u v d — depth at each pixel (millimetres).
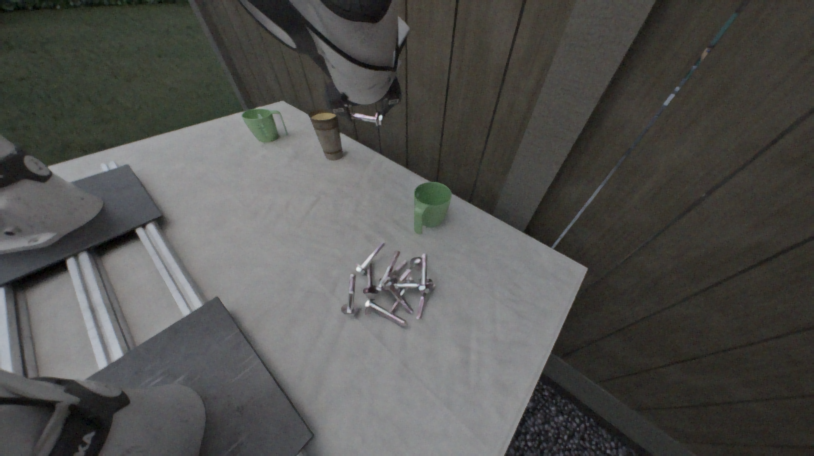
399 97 436
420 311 428
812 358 438
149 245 465
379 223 580
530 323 436
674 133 387
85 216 483
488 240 563
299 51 251
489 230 585
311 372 366
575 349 869
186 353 341
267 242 524
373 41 212
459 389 362
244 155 737
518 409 349
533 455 922
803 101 296
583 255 625
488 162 647
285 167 708
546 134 476
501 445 322
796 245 375
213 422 292
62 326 386
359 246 531
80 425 186
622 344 714
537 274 508
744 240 406
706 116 355
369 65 237
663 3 321
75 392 195
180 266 445
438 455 312
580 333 803
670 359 637
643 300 589
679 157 400
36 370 342
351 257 510
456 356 393
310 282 466
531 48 443
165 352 340
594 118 444
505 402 354
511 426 336
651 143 412
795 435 538
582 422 999
